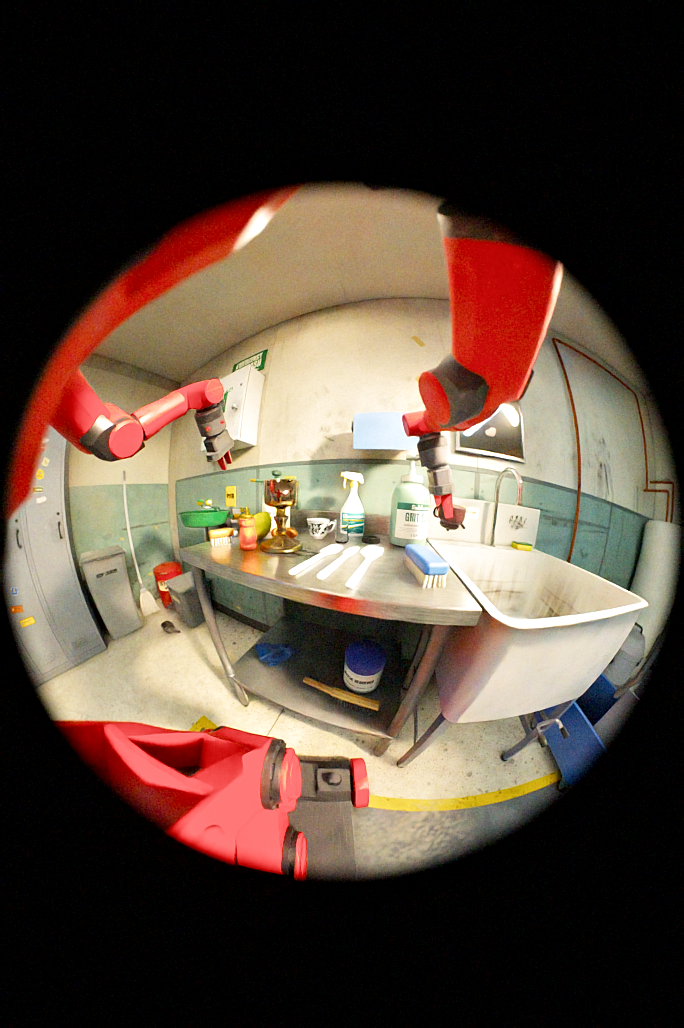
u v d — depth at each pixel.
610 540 0.368
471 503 0.684
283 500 0.472
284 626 0.954
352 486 0.733
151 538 1.243
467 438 0.643
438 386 0.154
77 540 0.507
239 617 1.287
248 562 0.399
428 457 0.400
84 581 0.546
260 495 1.016
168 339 0.569
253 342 0.862
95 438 0.102
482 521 0.679
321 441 0.859
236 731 0.183
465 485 0.697
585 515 0.457
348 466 0.842
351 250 0.259
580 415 0.356
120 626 0.671
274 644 0.748
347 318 0.670
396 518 0.599
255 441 0.952
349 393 0.774
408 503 0.564
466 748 0.357
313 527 0.656
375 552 0.490
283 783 0.110
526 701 0.179
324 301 0.623
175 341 0.623
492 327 0.055
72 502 0.446
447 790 0.200
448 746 0.398
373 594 0.290
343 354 0.735
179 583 1.206
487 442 0.614
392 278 0.412
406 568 0.410
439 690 0.346
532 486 0.579
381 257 0.286
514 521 0.623
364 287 0.503
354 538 0.720
